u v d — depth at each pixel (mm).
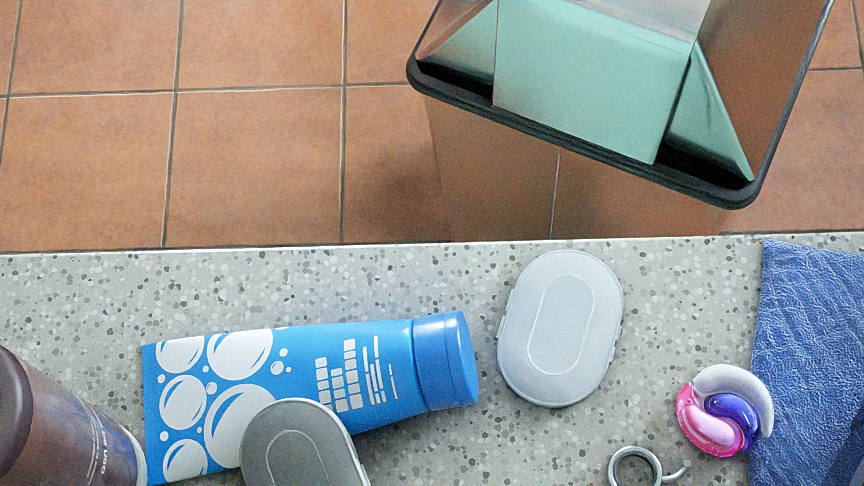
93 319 662
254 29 1750
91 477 544
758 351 633
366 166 1659
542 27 901
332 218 1633
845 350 632
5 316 665
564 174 1118
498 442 625
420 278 661
